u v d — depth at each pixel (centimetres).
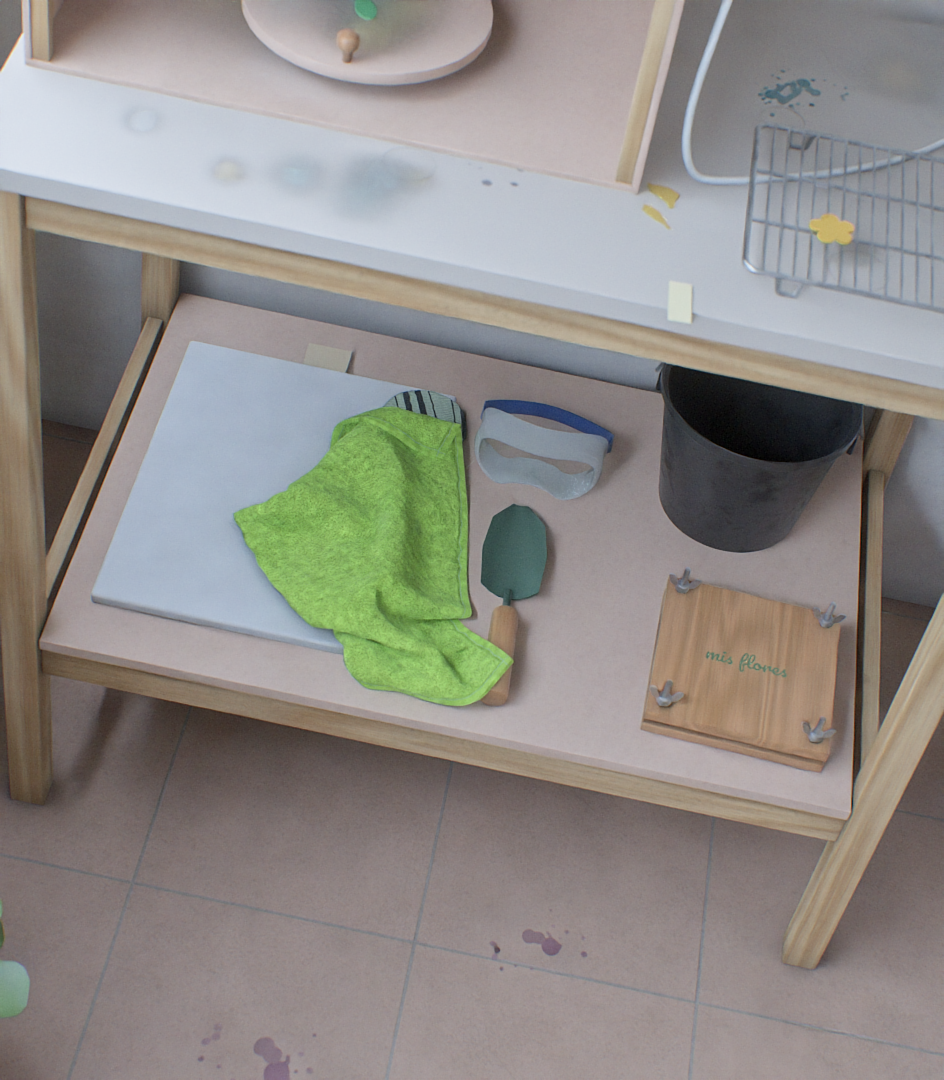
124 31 162.8
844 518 218.7
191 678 192.5
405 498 204.7
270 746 221.6
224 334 224.7
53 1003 196.9
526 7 173.6
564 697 196.2
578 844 218.5
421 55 161.4
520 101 163.9
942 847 225.1
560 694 196.4
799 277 151.2
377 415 213.0
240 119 158.0
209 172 152.9
